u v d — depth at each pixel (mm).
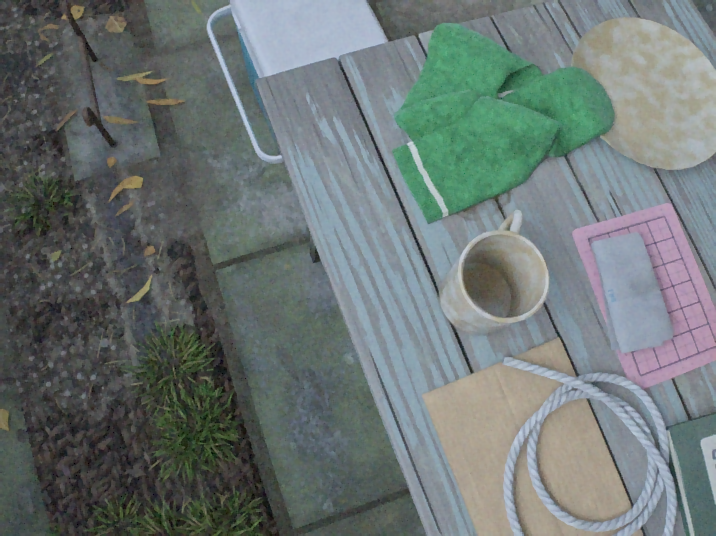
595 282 573
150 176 1316
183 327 1229
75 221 1278
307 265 1285
